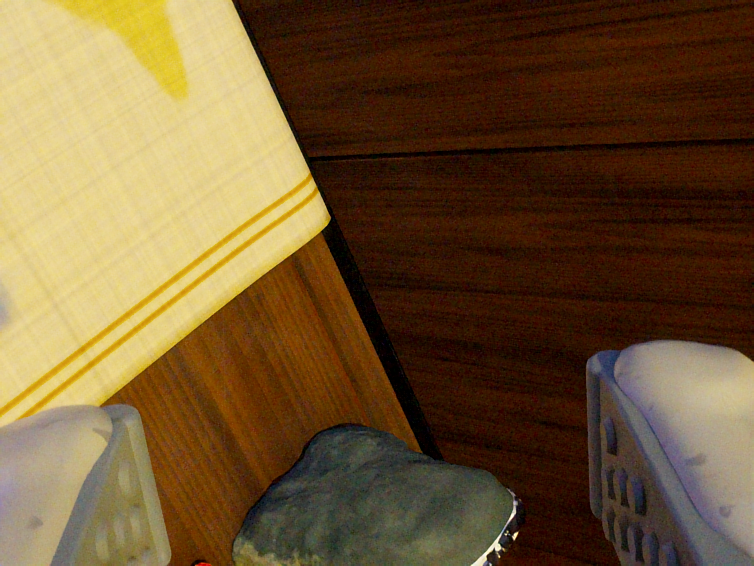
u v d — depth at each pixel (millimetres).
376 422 674
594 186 1168
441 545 531
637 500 81
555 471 1506
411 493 555
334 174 1435
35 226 513
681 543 72
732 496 73
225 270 588
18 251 508
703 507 73
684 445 79
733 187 1058
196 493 587
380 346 1595
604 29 1046
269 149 599
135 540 90
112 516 84
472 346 1462
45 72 511
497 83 1170
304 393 634
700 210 1098
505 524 544
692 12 977
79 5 520
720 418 82
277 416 621
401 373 1601
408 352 1563
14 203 505
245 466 608
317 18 1286
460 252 1367
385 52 1248
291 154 610
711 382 86
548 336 1354
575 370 1359
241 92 584
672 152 1079
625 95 1075
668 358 90
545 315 1335
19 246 508
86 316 534
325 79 1339
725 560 69
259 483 616
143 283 555
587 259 1237
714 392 85
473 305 1411
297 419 632
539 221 1250
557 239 1248
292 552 572
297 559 570
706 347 93
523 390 1447
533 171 1211
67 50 517
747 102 994
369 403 669
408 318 1516
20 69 502
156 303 561
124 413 92
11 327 508
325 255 638
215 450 594
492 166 1246
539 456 1509
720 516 72
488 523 541
